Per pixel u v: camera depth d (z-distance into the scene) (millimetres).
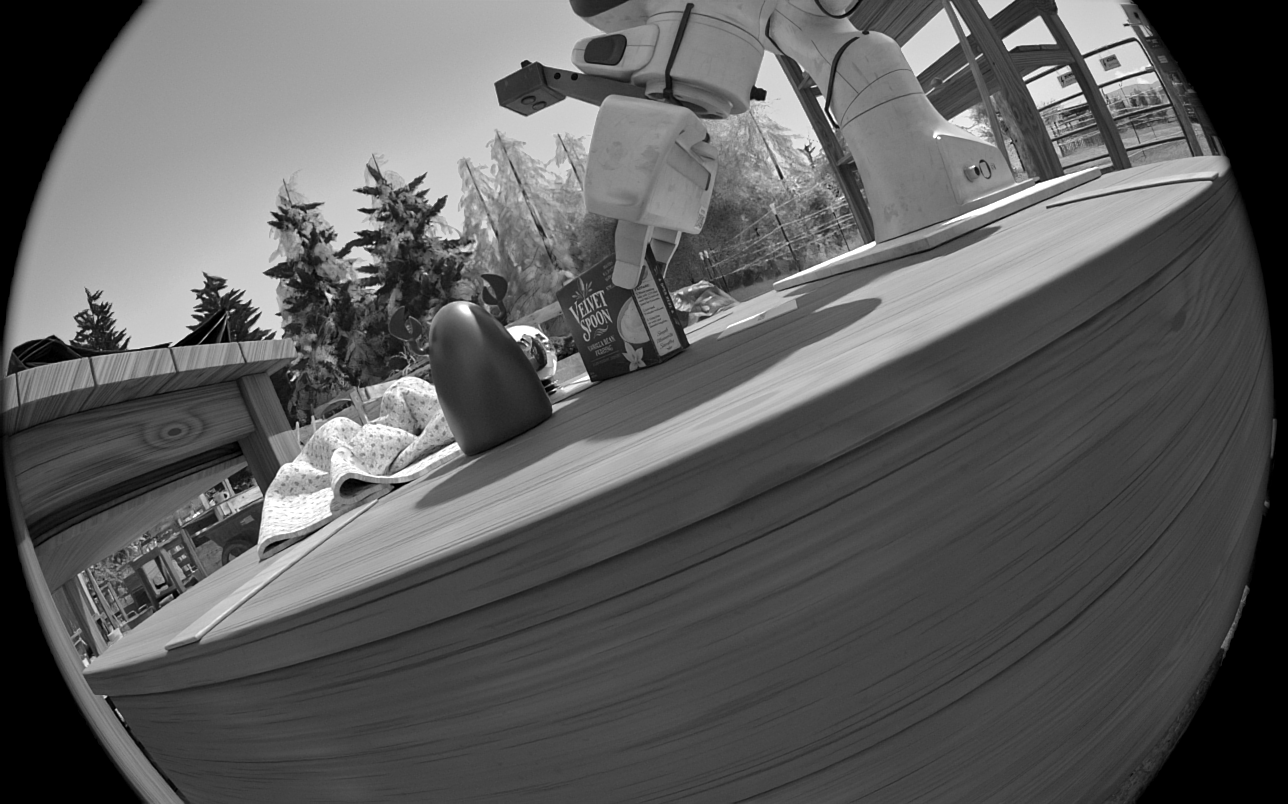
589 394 369
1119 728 173
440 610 126
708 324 564
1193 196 111
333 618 127
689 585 141
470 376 295
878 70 417
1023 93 912
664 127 242
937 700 153
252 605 152
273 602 144
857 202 2064
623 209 259
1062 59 892
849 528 139
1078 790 183
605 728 149
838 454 123
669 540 138
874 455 136
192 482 539
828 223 14733
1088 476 140
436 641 142
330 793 156
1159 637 161
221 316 654
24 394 195
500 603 141
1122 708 169
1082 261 116
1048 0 801
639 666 145
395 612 126
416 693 145
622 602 141
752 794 156
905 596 144
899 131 431
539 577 125
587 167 257
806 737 152
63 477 276
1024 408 135
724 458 121
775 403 125
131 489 431
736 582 141
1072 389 135
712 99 293
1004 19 1088
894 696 151
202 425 545
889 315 168
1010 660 152
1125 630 156
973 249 238
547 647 143
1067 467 139
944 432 136
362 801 156
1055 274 117
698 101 295
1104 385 135
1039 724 161
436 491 233
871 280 301
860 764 156
